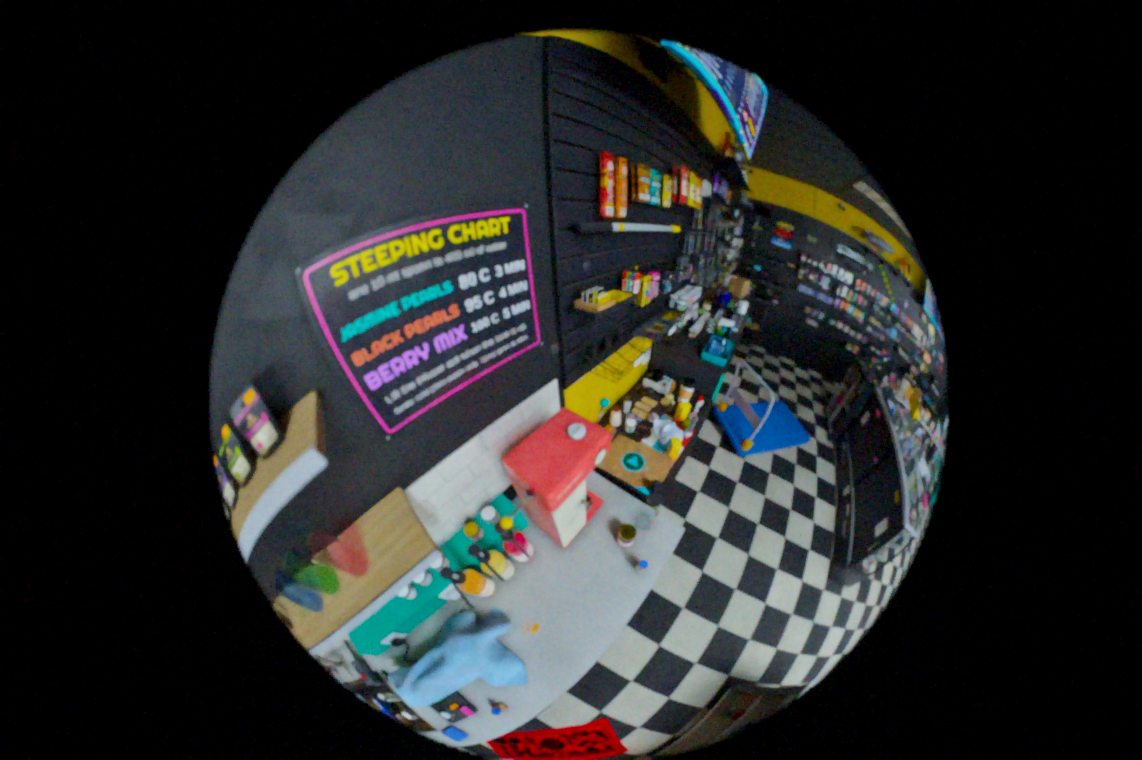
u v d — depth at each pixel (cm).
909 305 112.9
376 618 41.9
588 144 43.0
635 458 107.6
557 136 36.3
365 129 10.9
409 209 27.4
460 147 26.5
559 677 43.7
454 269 38.7
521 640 52.9
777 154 128.1
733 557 138.2
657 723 52.6
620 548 76.5
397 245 28.5
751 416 181.1
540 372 73.9
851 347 239.9
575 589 66.3
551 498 47.7
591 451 55.8
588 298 64.7
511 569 66.6
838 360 274.7
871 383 141.8
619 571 70.4
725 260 206.6
